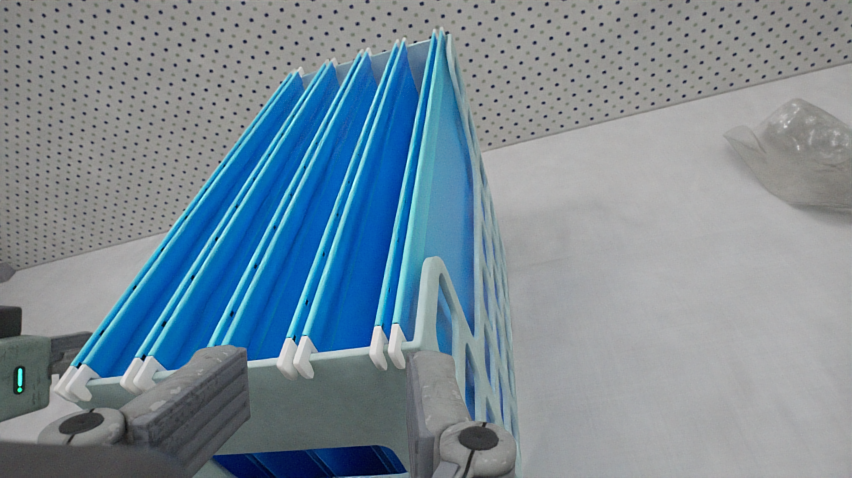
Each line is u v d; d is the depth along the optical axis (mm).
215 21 590
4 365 302
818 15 579
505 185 627
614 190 557
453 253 272
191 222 250
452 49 366
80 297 723
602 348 404
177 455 106
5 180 739
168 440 103
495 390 285
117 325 196
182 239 242
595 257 486
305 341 156
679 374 368
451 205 292
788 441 310
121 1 575
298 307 169
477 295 284
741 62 618
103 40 604
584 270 477
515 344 433
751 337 373
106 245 825
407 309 162
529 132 686
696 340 385
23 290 799
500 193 616
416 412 104
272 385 168
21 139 694
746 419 329
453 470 84
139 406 102
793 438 311
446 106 341
